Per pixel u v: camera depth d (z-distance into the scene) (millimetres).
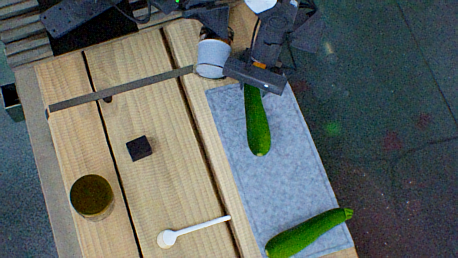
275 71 1202
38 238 1927
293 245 1173
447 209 1969
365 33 2183
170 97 1335
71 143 1297
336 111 2081
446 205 1974
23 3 1363
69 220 1608
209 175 1306
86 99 1330
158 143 1299
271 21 1100
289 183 1267
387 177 2004
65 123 1312
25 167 2005
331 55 2152
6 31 1347
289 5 1081
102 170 1278
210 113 1323
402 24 2197
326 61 2144
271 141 1298
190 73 1355
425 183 1998
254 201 1254
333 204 1253
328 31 2185
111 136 1303
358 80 2121
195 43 1380
